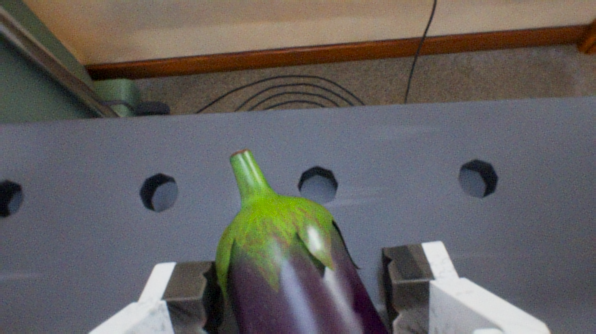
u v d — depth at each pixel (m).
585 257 0.148
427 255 0.115
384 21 0.965
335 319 0.108
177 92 1.092
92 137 0.163
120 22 0.899
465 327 0.100
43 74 0.648
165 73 1.083
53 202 0.157
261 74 1.097
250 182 0.124
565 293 0.145
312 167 0.158
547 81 1.071
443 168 0.156
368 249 0.151
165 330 0.111
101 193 0.158
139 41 0.968
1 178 0.160
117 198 0.157
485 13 0.962
